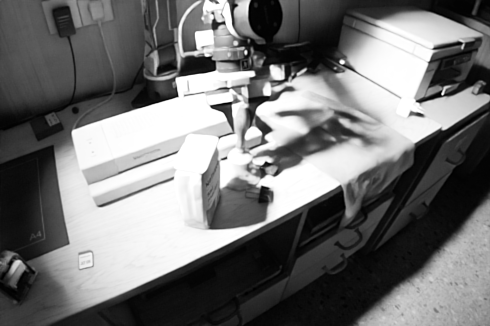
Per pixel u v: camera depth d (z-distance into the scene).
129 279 0.404
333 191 0.560
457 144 0.900
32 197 0.504
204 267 0.786
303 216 0.659
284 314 1.058
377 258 1.236
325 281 1.159
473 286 1.109
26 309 0.353
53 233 0.450
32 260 0.412
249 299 0.789
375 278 1.164
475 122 0.892
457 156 1.045
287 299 1.102
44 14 0.593
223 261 0.819
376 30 0.834
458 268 1.181
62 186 0.531
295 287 0.981
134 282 0.401
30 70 0.652
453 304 1.057
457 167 1.612
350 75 0.914
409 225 1.368
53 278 0.394
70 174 0.555
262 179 0.561
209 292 0.766
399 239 1.308
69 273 0.403
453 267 1.187
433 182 1.051
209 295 0.760
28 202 0.495
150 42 0.634
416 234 1.327
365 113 0.748
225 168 0.549
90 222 0.474
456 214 1.416
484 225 1.358
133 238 0.456
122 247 0.443
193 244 0.453
